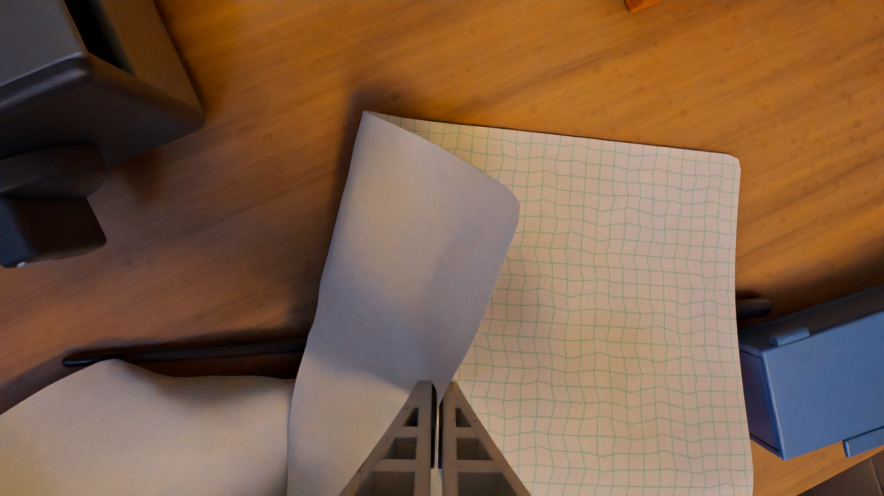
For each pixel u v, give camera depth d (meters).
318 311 0.173
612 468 0.181
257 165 0.185
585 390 0.185
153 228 0.183
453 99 0.191
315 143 0.187
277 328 0.190
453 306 0.145
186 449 0.171
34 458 0.172
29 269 0.179
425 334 0.161
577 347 0.188
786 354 0.188
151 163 0.181
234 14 0.181
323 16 0.184
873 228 0.214
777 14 0.203
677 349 0.193
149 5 0.159
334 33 0.185
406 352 0.170
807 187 0.209
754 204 0.207
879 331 0.192
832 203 0.211
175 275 0.185
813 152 0.209
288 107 0.185
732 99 0.203
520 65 0.193
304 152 0.187
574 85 0.196
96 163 0.133
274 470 0.181
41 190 0.123
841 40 0.206
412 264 0.159
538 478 0.180
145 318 0.185
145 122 0.137
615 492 0.180
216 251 0.186
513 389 0.183
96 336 0.183
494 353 0.185
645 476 0.181
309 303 0.191
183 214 0.184
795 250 0.211
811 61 0.206
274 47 0.183
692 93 0.201
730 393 0.192
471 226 0.137
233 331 0.189
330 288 0.173
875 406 0.194
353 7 0.185
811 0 0.204
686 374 0.192
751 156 0.206
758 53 0.203
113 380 0.174
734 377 0.194
